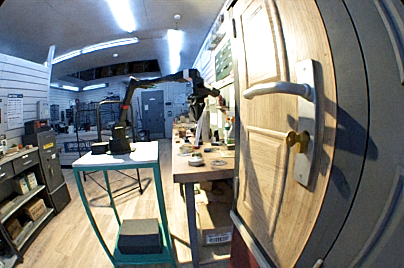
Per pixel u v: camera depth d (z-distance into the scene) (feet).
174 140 4.220
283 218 0.896
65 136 8.632
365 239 0.265
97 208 5.115
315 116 0.621
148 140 17.901
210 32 6.974
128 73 17.154
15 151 2.444
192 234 2.254
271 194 1.048
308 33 0.551
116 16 4.505
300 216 0.733
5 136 2.113
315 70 0.584
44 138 3.868
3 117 1.988
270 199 1.058
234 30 1.424
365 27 0.216
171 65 13.577
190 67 14.718
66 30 3.895
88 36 5.322
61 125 14.550
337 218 0.464
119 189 7.001
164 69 14.762
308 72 0.613
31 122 3.293
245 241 1.441
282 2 0.635
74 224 3.772
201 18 5.806
